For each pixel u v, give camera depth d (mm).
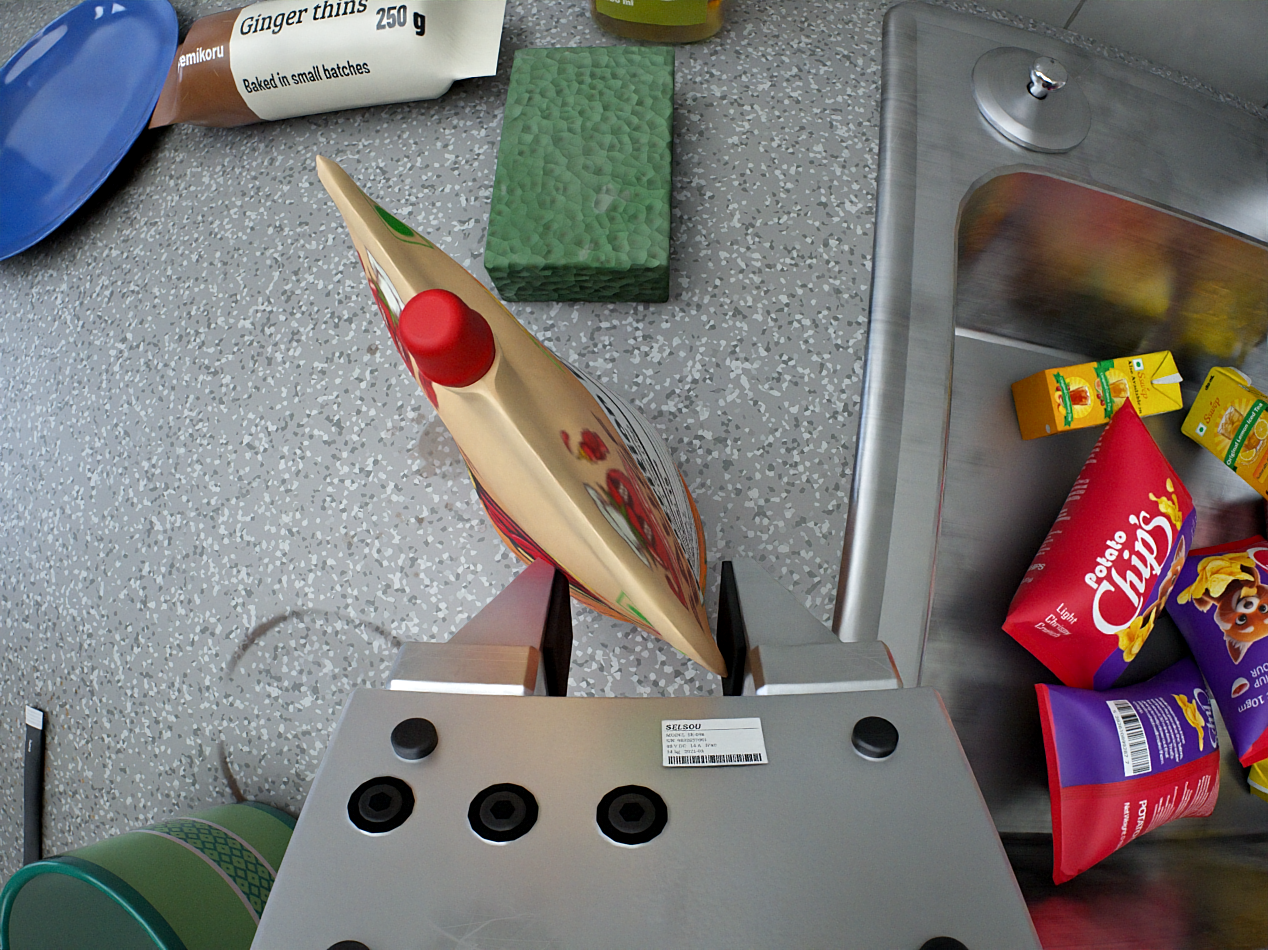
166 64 295
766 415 275
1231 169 299
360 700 88
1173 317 382
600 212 253
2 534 265
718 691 256
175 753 248
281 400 277
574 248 251
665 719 88
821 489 269
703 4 281
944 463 271
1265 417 365
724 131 300
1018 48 304
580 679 256
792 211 292
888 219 287
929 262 285
